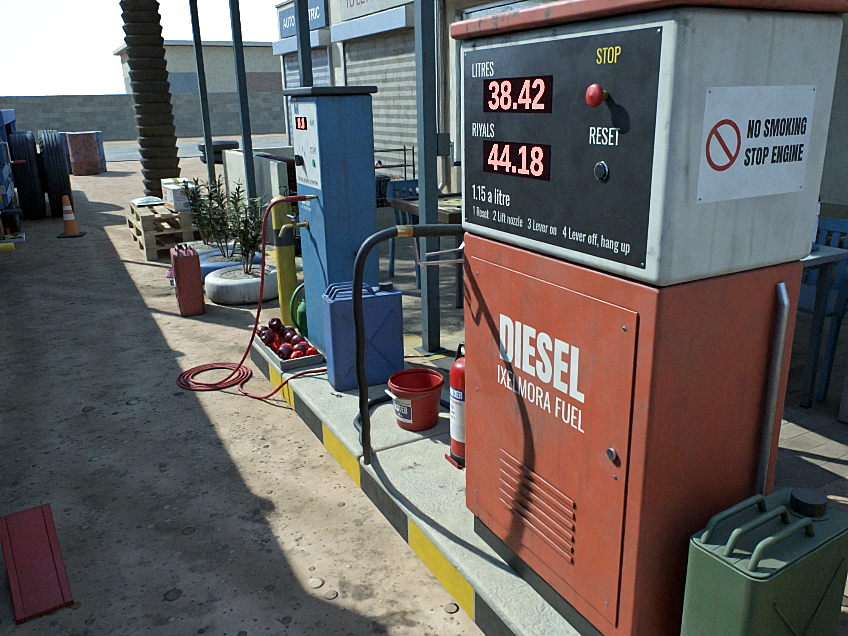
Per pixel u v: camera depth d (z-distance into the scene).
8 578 2.100
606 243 1.365
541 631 1.723
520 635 1.730
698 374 1.384
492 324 1.797
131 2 7.462
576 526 1.610
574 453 1.573
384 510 2.437
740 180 1.287
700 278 1.312
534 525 1.769
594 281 1.429
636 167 1.264
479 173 1.728
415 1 3.540
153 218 6.532
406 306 4.969
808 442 2.921
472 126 1.723
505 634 1.794
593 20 1.315
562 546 1.673
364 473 2.562
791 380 3.548
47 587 2.101
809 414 3.173
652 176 1.235
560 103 1.420
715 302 1.354
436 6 3.574
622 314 1.366
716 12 1.162
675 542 1.485
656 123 1.208
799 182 1.369
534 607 1.804
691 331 1.342
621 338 1.379
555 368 1.586
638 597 1.473
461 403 2.427
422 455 2.586
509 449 1.819
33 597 2.068
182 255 4.760
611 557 1.514
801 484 2.612
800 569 1.315
